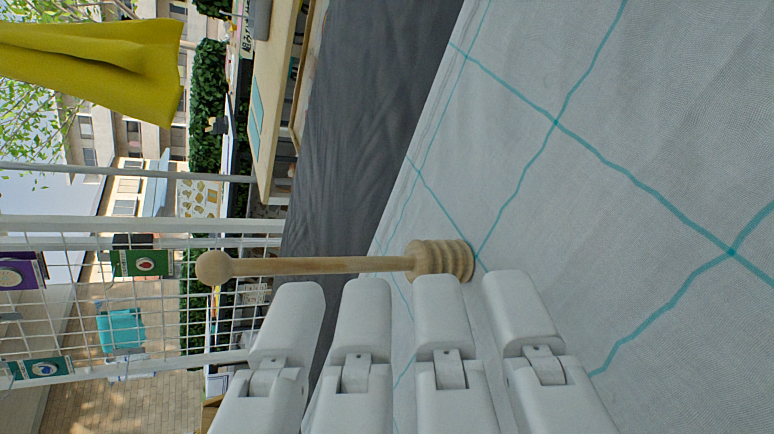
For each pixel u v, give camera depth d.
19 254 0.657
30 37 0.753
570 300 0.130
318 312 0.110
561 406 0.071
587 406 0.071
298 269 0.145
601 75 0.121
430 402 0.075
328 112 0.363
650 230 0.108
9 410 4.176
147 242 1.138
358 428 0.071
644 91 0.110
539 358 0.084
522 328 0.091
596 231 0.122
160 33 0.922
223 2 2.371
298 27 2.533
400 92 0.240
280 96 0.703
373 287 0.111
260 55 0.885
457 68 0.187
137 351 0.922
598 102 0.122
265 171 0.803
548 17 0.140
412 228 0.223
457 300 0.103
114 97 0.830
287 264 0.143
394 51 0.247
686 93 0.100
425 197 0.211
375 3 0.274
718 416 0.093
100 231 0.695
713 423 0.094
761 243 0.087
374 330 0.095
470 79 0.179
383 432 0.071
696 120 0.098
